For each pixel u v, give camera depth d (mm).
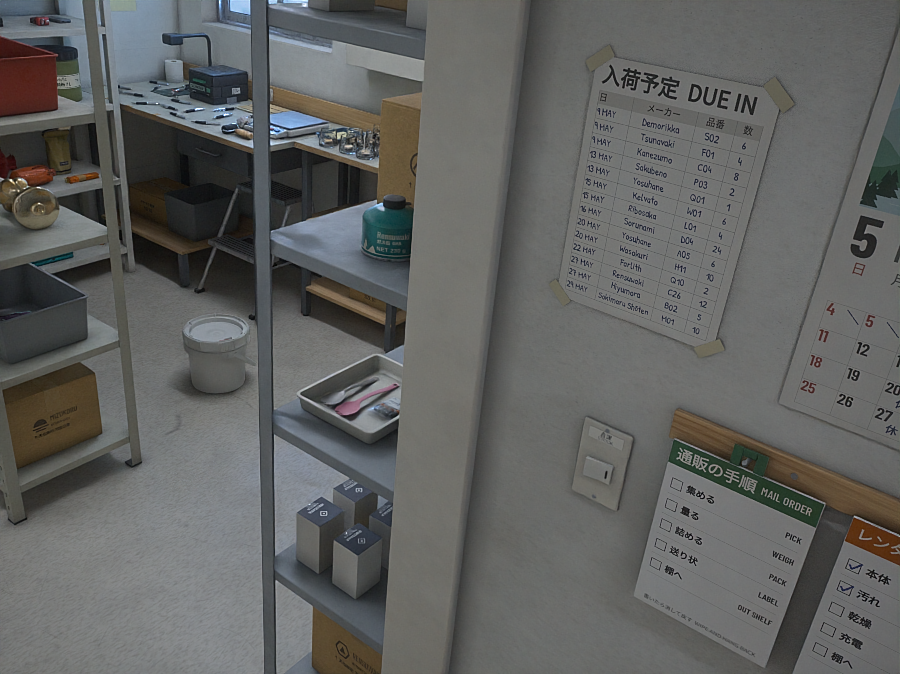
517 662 1351
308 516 1771
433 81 1046
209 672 2176
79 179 3977
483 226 1071
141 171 4637
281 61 4127
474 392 1175
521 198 1060
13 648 2191
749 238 899
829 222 845
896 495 892
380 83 3791
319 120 3834
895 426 868
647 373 1030
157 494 2783
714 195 905
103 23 3761
